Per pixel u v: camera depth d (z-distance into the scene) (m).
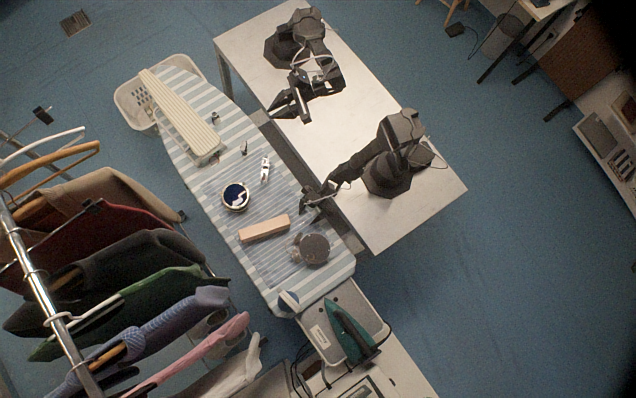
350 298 1.300
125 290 0.730
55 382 2.045
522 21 2.375
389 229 1.296
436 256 2.204
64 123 2.430
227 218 1.337
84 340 0.901
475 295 2.147
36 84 2.510
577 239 2.219
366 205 1.317
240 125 1.425
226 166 1.387
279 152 2.096
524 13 2.317
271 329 2.114
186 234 2.114
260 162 1.386
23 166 0.779
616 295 2.127
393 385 1.190
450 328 2.105
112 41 2.583
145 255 0.863
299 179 2.058
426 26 2.597
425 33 2.582
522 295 2.142
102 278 0.838
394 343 1.331
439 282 2.168
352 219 1.305
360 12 2.624
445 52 2.543
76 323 0.711
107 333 0.949
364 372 1.175
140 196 1.000
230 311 2.139
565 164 2.341
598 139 2.195
